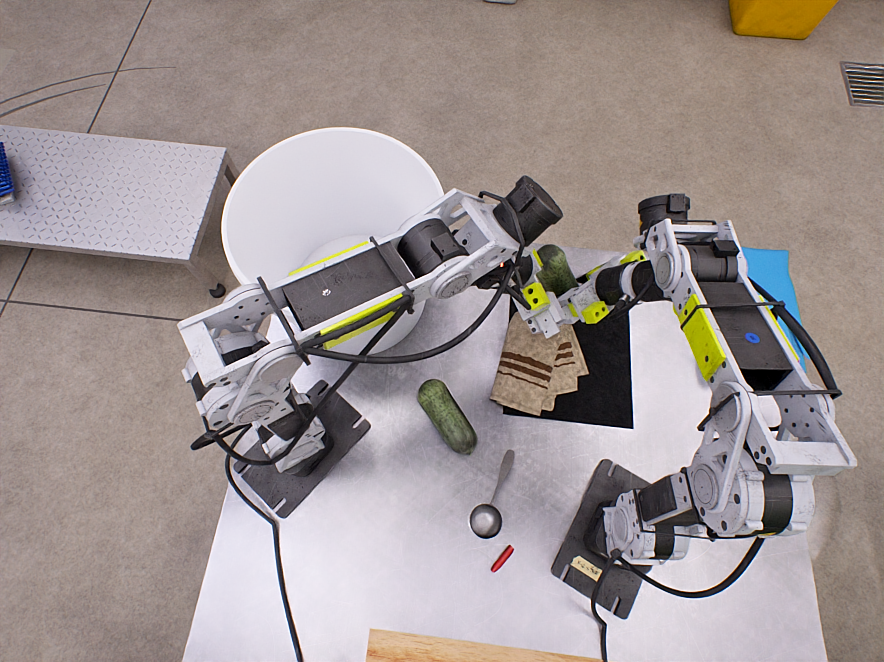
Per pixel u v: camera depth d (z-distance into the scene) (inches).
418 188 31.18
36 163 72.30
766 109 92.57
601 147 89.07
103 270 79.16
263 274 31.88
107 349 74.20
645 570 27.69
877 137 90.17
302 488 31.64
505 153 88.45
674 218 24.16
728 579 20.23
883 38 99.58
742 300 19.55
